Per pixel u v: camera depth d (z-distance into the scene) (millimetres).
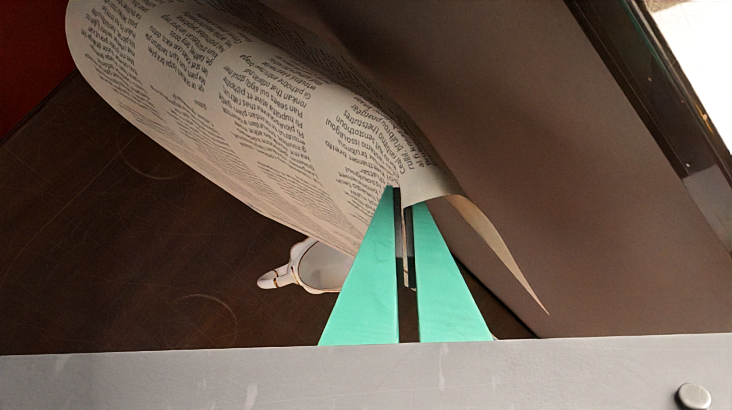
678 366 112
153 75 225
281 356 97
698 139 140
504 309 739
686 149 147
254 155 223
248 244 579
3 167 478
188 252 556
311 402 92
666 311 337
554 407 100
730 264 235
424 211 170
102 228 520
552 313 576
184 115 231
